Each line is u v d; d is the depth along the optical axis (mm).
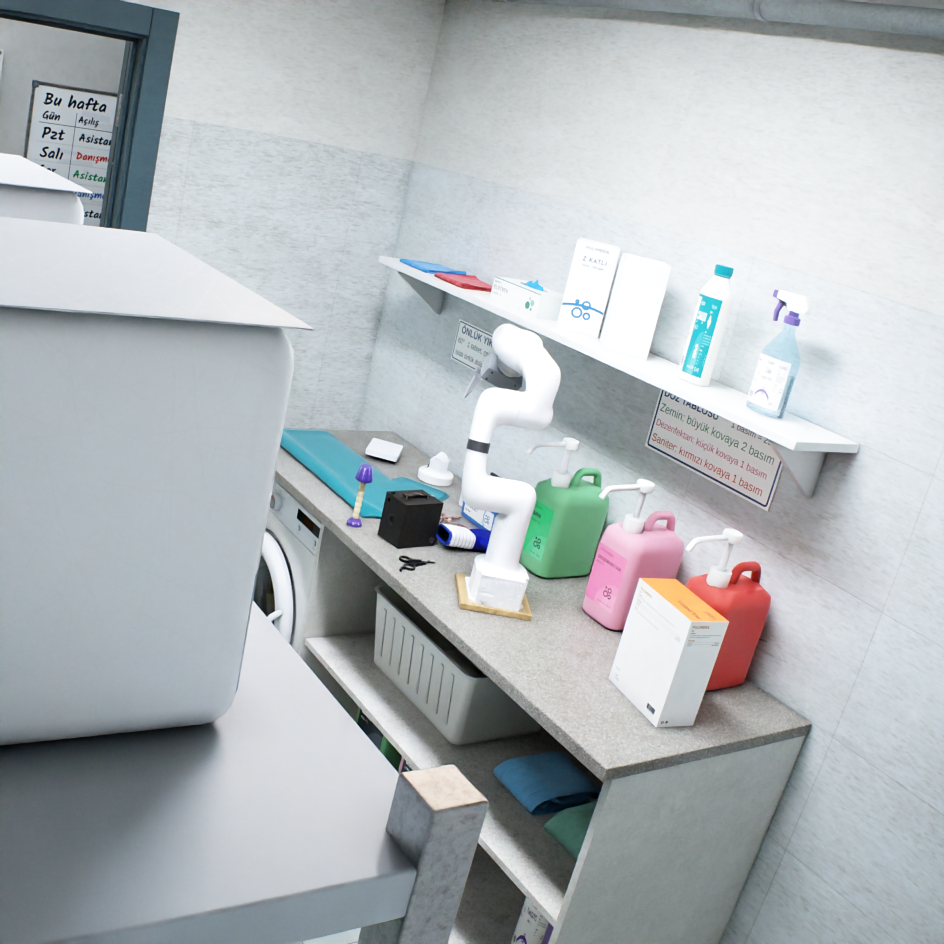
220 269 3409
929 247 2011
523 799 2437
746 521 2413
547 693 2144
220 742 498
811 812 2246
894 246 2078
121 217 3166
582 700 2146
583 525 2704
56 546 421
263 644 597
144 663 463
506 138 3165
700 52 2508
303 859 432
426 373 3534
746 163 2399
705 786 2125
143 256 529
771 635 2350
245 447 448
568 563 2730
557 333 2639
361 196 3561
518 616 2453
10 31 3963
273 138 3326
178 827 434
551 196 2992
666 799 2068
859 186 2144
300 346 3666
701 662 2074
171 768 471
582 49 2871
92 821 425
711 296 2320
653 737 2059
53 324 391
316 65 3301
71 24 2885
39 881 385
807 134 2252
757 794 2251
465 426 3348
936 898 1981
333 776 492
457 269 3383
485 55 3250
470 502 2410
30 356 387
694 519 2548
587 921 2101
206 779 469
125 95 3097
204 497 447
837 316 2200
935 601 2007
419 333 3570
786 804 2304
